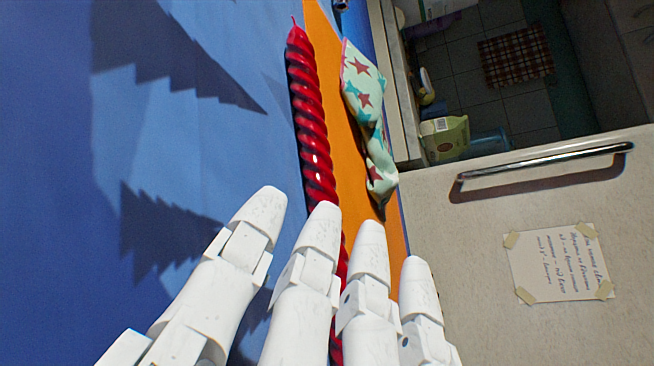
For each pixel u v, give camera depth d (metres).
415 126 0.814
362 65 0.409
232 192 0.150
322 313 0.076
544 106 1.236
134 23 0.117
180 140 0.126
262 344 0.149
